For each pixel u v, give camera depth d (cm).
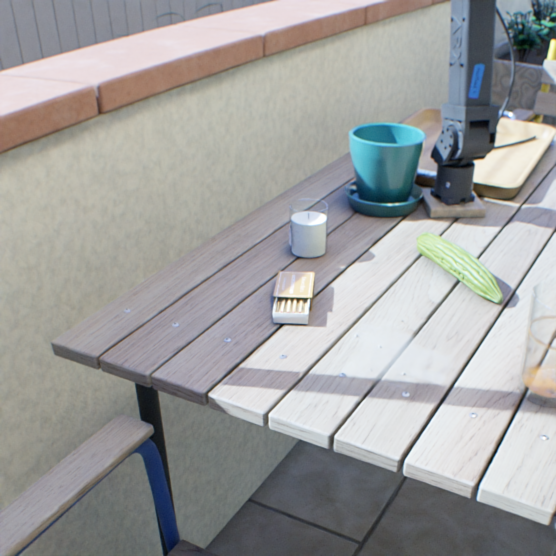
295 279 88.8
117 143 90.9
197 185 109.5
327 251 99.5
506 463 66.1
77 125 83.9
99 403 106.3
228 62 103.4
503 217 110.4
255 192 125.1
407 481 171.9
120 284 101.4
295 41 117.2
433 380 76.0
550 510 61.7
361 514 163.4
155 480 88.4
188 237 112.1
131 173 95.3
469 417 71.3
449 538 158.2
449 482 65.2
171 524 95.2
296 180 136.7
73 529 110.7
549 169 129.2
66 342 80.8
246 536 157.8
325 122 138.9
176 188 105.1
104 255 96.3
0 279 81.8
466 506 165.8
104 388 106.2
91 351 79.4
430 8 165.4
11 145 75.0
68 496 71.3
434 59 178.7
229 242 101.3
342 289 91.0
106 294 99.5
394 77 160.6
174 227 108.0
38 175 81.3
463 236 104.4
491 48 95.0
